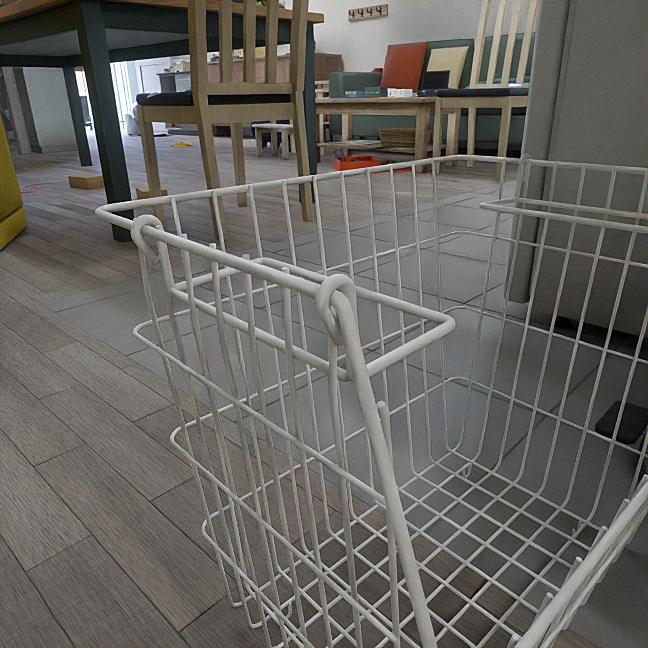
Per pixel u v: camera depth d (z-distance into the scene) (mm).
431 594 501
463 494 624
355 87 4416
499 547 572
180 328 1127
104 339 1082
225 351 290
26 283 1421
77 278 1452
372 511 624
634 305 955
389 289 1329
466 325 1116
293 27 1821
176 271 1496
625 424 700
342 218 2094
